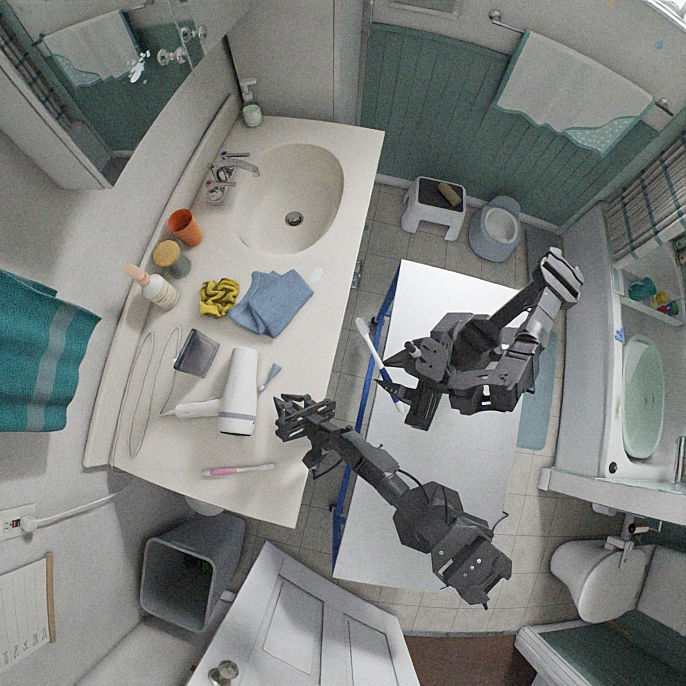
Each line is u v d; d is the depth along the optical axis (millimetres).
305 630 886
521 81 897
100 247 583
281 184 1045
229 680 504
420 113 1298
